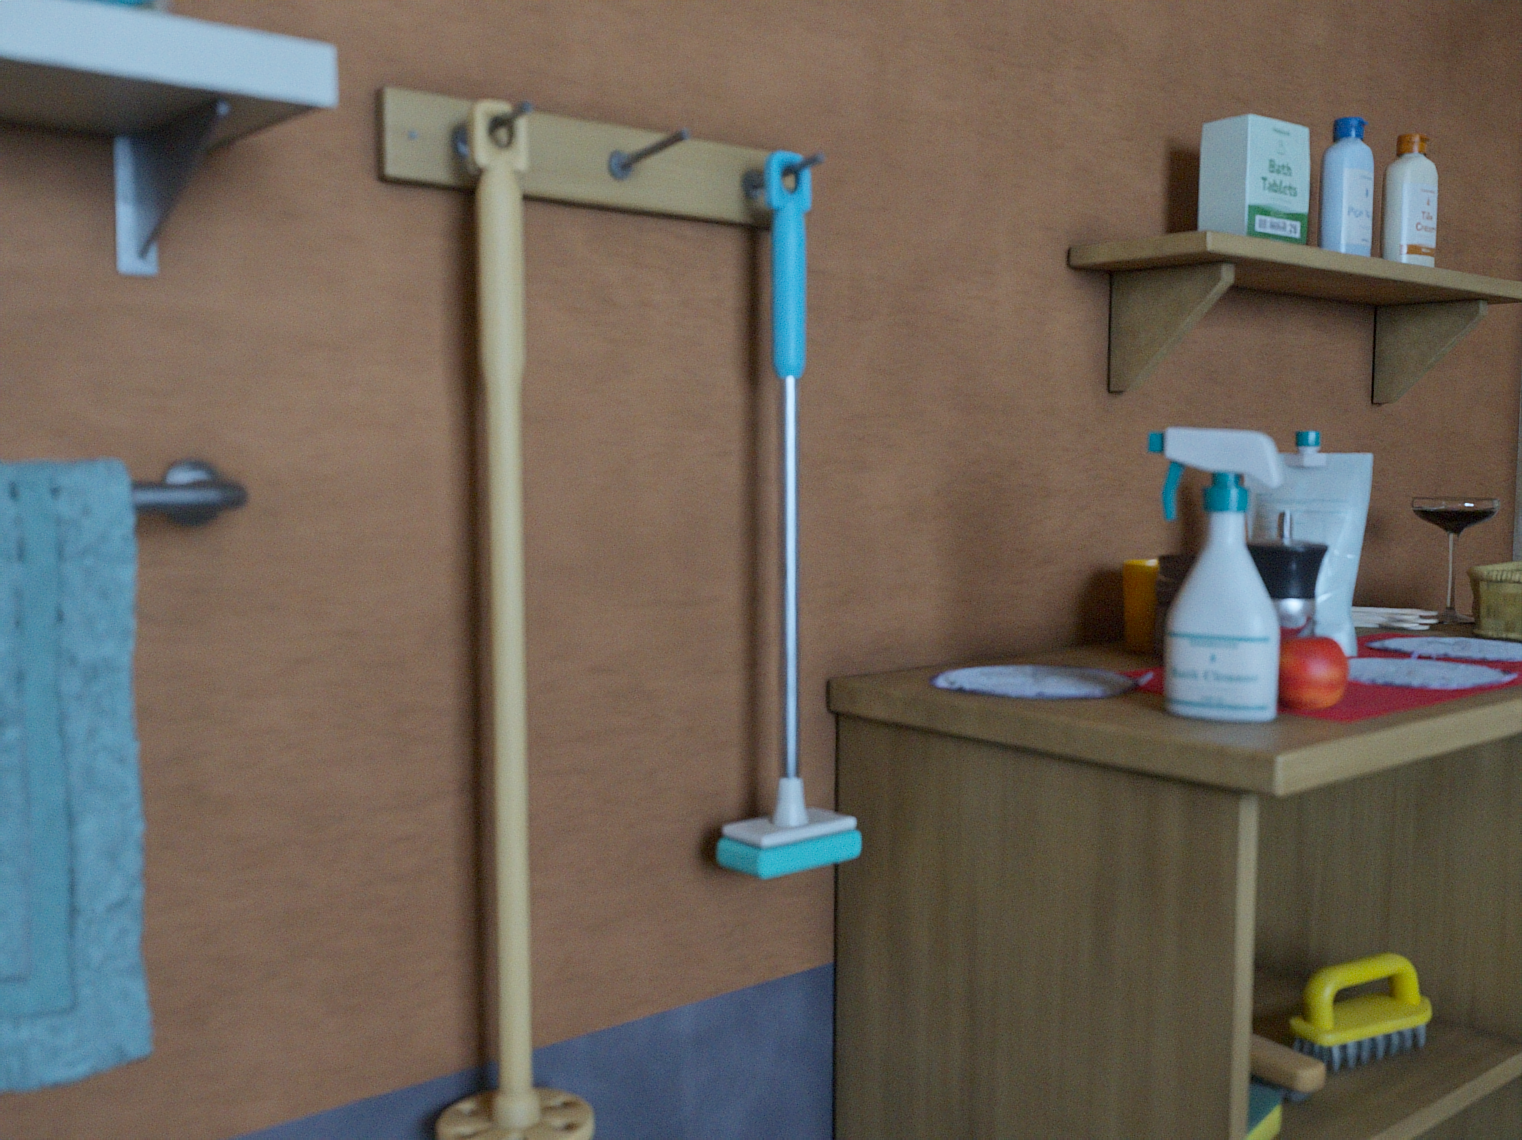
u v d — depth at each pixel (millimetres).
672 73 1186
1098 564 1578
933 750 1256
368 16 1022
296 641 1019
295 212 998
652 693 1215
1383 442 1944
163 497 863
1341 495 1462
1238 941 1047
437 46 1056
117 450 936
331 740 1040
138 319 939
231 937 1004
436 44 1055
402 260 1050
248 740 1002
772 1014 1324
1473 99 2036
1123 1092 1127
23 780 812
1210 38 1642
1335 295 1774
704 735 1253
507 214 1015
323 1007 1050
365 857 1063
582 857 1182
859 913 1335
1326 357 1840
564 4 1119
